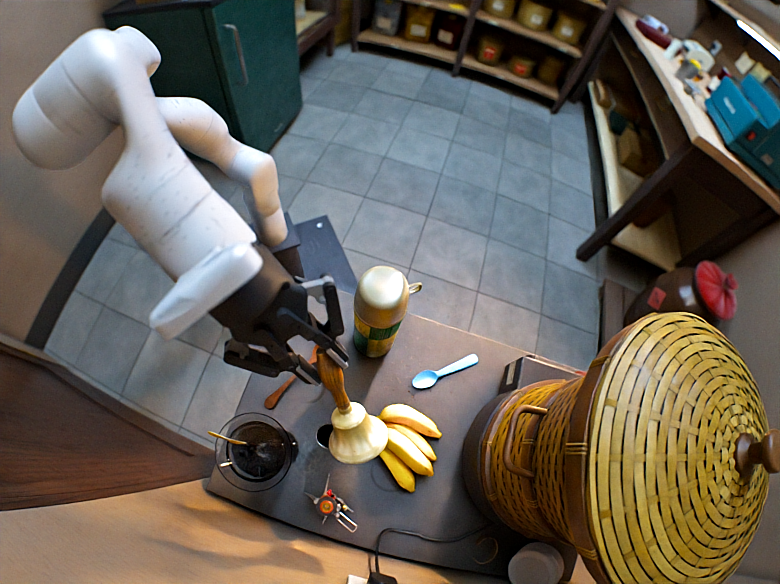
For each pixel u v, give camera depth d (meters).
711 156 0.745
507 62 1.968
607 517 0.220
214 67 0.913
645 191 1.027
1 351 0.632
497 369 0.709
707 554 0.184
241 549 0.380
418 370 0.690
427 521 0.581
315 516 0.563
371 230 1.420
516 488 0.443
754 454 0.186
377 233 1.417
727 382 0.244
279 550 0.429
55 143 0.134
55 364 0.955
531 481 0.398
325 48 1.993
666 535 0.196
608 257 1.543
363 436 0.400
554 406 0.425
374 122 1.695
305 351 0.677
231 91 1.011
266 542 0.442
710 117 0.814
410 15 1.744
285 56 1.214
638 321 0.309
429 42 1.943
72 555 0.177
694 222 1.306
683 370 0.252
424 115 1.767
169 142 0.184
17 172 0.700
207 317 1.200
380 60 1.979
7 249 0.760
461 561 0.555
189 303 0.191
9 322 0.837
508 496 0.463
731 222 1.047
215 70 0.926
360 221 1.431
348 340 0.696
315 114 1.678
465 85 1.961
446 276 1.378
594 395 0.272
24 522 0.168
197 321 1.189
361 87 1.823
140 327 1.149
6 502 0.171
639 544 0.201
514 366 0.640
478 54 1.857
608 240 1.316
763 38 0.623
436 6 1.543
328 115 1.683
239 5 0.789
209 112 0.489
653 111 1.014
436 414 0.660
